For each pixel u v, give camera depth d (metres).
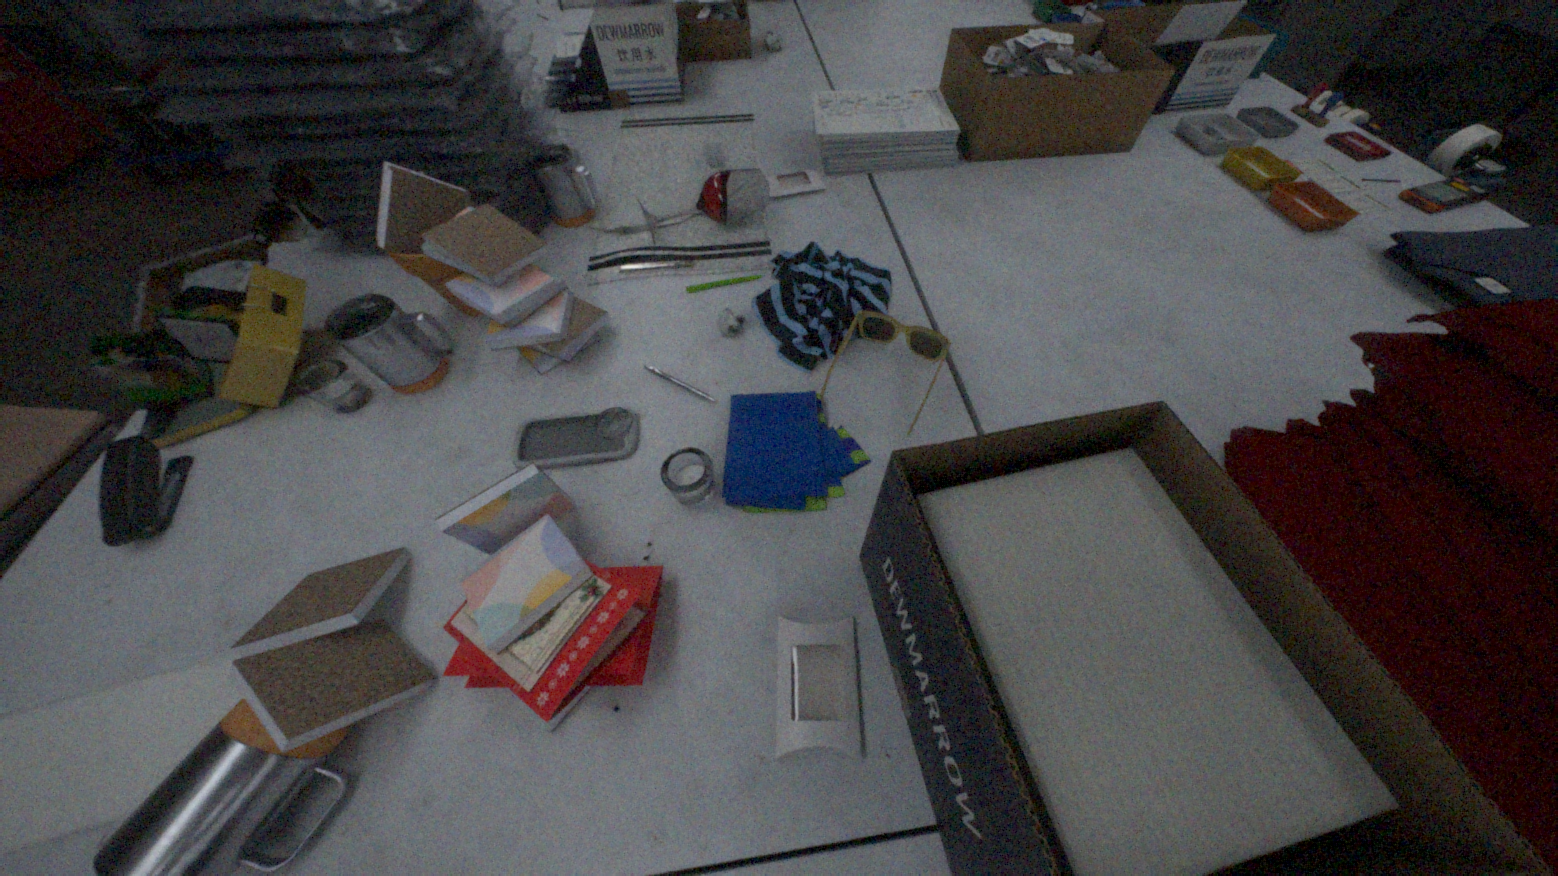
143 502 0.535
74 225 2.520
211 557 0.531
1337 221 0.829
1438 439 0.424
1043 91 0.897
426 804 0.405
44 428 0.861
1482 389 0.378
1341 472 0.495
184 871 0.334
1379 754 0.259
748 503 0.545
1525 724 0.366
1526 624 0.366
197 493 0.577
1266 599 0.304
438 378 0.666
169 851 0.331
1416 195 0.881
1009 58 0.940
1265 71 3.028
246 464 0.600
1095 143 0.991
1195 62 1.028
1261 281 0.774
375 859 0.386
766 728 0.433
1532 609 0.375
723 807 0.402
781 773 0.414
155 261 2.335
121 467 0.535
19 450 0.835
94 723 0.441
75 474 0.862
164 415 0.642
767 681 0.455
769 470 0.566
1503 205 2.467
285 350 0.598
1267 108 1.082
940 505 0.341
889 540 0.378
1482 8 3.003
